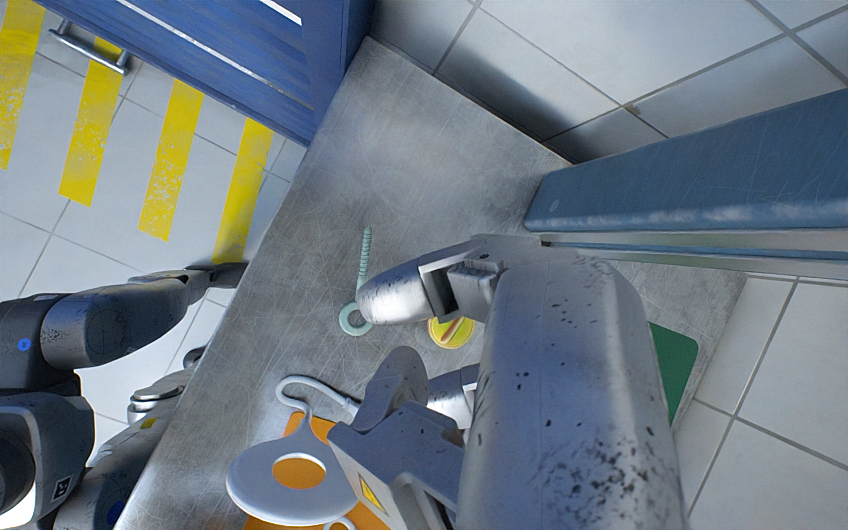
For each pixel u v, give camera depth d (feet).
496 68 1.678
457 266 0.500
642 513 0.205
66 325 1.509
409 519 0.345
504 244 0.481
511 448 0.244
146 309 1.848
